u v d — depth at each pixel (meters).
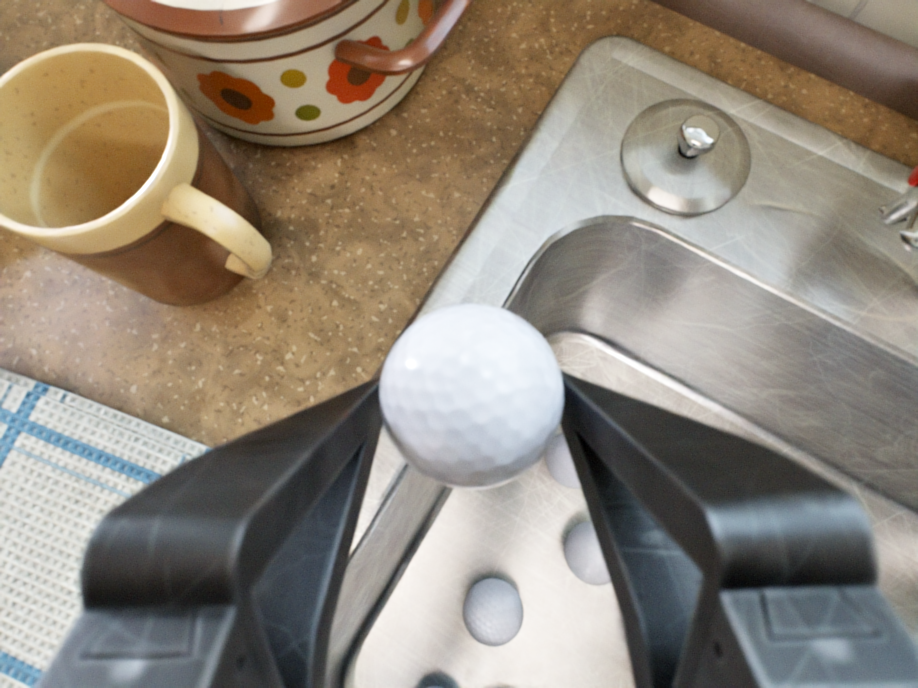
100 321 0.295
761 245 0.293
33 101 0.232
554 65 0.325
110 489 0.262
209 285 0.279
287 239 0.304
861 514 0.070
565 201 0.302
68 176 0.261
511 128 0.316
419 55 0.244
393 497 0.272
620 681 0.401
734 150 0.298
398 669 0.407
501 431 0.114
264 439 0.100
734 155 0.298
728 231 0.296
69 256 0.226
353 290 0.296
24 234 0.204
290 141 0.307
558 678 0.403
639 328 0.405
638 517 0.112
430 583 0.420
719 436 0.093
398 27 0.273
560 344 0.460
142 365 0.289
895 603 0.408
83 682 0.062
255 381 0.286
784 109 0.311
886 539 0.419
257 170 0.314
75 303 0.298
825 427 0.383
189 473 0.086
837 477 0.429
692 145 0.280
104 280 0.301
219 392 0.285
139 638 0.067
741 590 0.069
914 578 0.412
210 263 0.265
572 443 0.132
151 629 0.068
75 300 0.299
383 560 0.342
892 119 0.311
